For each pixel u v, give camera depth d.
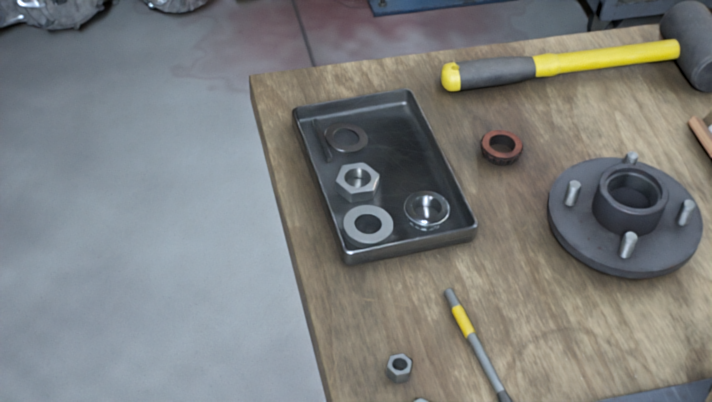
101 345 1.849
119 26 2.482
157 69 2.378
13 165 2.149
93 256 1.990
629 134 1.041
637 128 1.047
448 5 2.573
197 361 1.834
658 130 1.046
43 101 2.288
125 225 2.047
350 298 0.884
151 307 1.911
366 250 0.895
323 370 0.839
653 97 1.081
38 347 1.841
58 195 2.096
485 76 1.061
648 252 0.881
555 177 0.994
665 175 0.946
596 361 0.849
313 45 2.461
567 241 0.886
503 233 0.942
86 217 2.058
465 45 2.483
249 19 2.521
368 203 0.957
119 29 2.474
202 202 2.098
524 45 1.133
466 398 0.820
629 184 0.915
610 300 0.893
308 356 1.850
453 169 0.997
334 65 1.097
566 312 0.883
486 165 1.002
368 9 2.567
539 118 1.052
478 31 2.523
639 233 0.889
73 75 2.352
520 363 0.845
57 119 2.250
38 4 2.291
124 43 2.439
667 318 0.882
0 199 2.082
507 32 2.525
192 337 1.869
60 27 2.384
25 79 2.337
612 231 0.894
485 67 1.064
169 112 2.279
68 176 2.133
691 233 0.898
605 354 0.854
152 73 2.368
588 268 0.917
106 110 2.276
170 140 2.218
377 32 2.505
